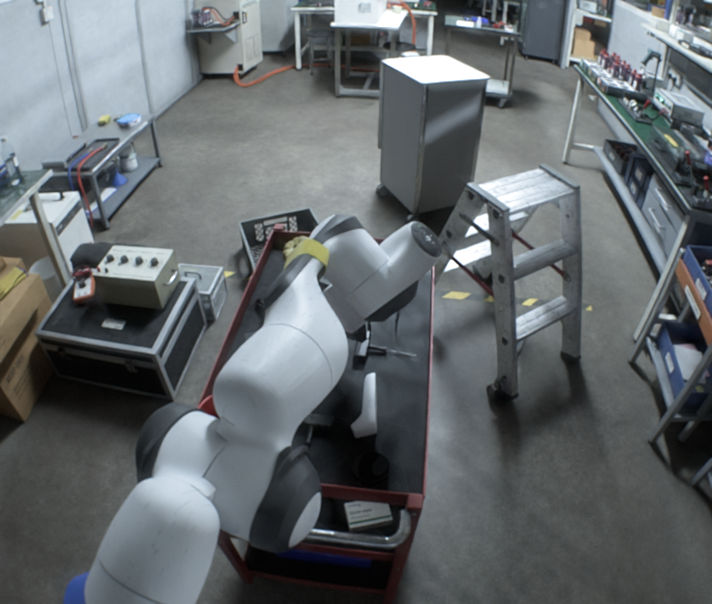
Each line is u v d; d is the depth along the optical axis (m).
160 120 4.258
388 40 5.102
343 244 0.755
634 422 1.872
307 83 4.910
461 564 1.475
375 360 1.082
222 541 1.038
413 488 0.854
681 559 1.371
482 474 1.738
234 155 3.634
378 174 3.398
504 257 1.716
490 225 1.727
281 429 0.505
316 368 0.542
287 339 0.543
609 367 2.109
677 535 1.448
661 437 1.800
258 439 0.497
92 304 1.981
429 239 0.808
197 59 4.941
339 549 1.027
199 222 2.955
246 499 0.463
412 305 1.213
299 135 3.891
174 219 2.985
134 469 1.718
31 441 1.756
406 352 1.100
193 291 2.108
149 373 1.873
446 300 2.448
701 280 1.526
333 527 1.105
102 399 1.956
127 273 1.877
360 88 4.782
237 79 4.891
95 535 1.487
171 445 0.489
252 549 1.358
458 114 2.544
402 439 0.933
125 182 3.192
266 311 0.639
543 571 1.427
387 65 2.573
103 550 0.389
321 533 0.753
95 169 2.668
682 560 1.367
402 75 2.503
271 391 0.492
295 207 3.072
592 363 2.131
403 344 1.118
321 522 1.115
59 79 2.794
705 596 1.255
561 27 5.605
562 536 1.522
